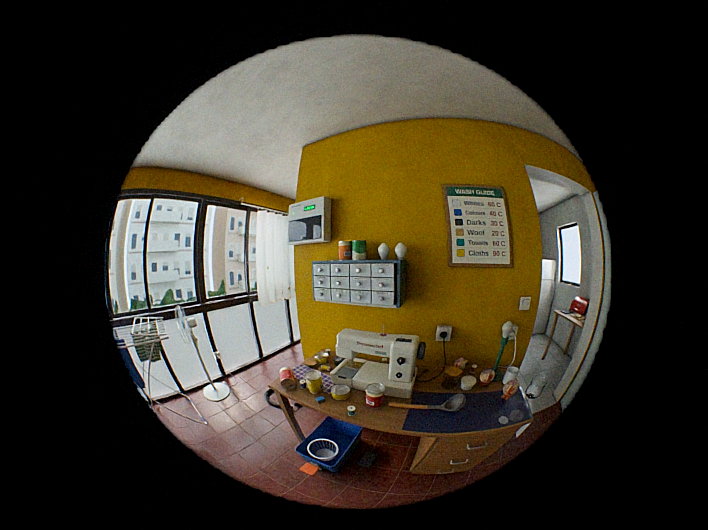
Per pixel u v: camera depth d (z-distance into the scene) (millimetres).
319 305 1187
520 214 648
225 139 766
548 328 1692
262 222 1938
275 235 2208
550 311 1737
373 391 574
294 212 1116
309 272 1199
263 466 386
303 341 1283
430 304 907
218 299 1545
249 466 323
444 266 865
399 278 805
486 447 267
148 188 536
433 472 354
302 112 730
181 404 595
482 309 788
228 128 655
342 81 475
